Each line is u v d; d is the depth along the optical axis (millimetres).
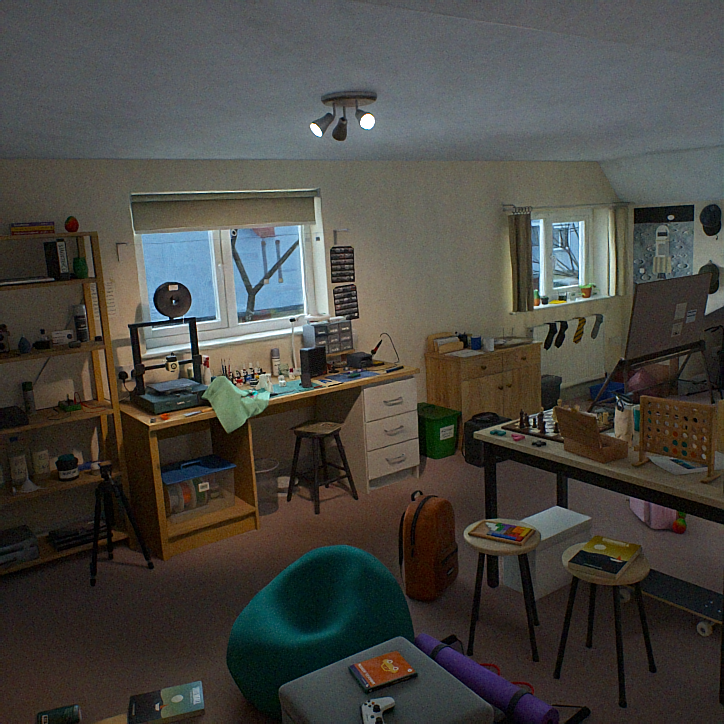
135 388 3995
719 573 3347
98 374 4033
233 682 2748
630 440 2876
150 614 3278
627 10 1304
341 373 4584
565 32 1436
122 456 3896
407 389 4642
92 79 2017
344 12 1523
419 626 3054
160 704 2611
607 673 2672
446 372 5338
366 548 3819
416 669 2178
